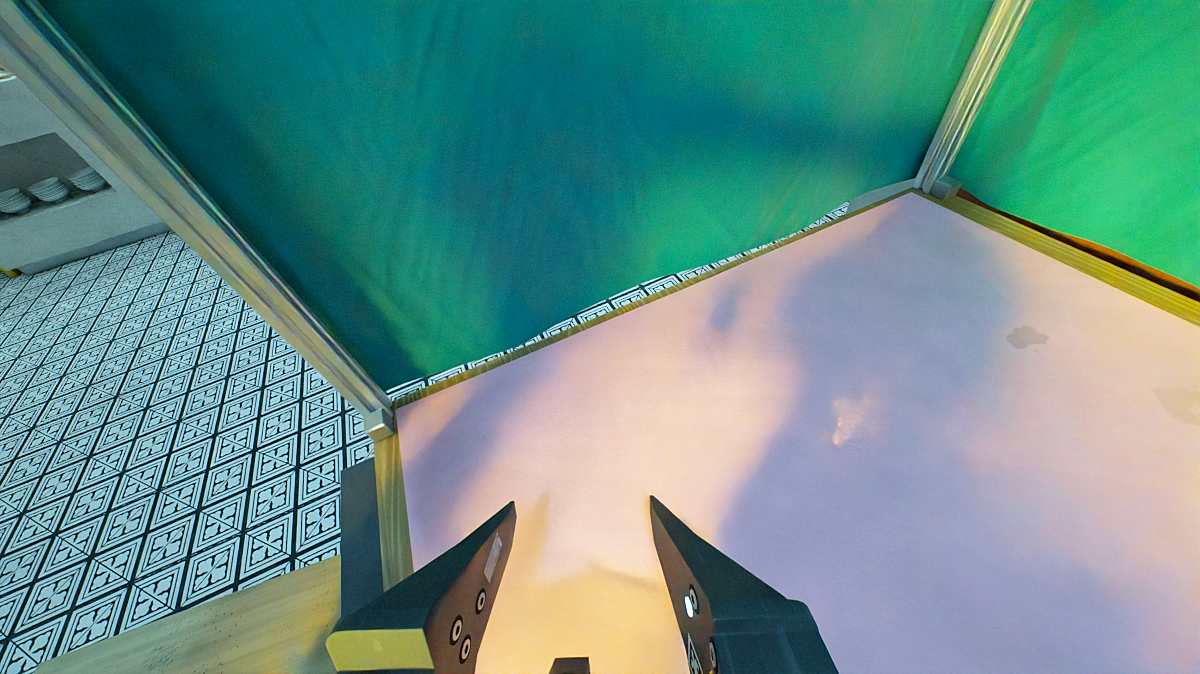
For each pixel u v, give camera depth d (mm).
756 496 294
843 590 251
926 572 251
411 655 121
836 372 350
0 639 1149
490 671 249
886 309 387
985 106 441
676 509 295
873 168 487
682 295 437
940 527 265
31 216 2412
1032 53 393
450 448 354
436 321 370
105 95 192
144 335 1998
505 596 274
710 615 117
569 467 328
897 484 286
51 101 183
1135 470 271
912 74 418
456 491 328
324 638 340
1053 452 285
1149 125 344
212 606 369
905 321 375
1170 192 352
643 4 284
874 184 506
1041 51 387
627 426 344
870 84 394
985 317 366
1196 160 333
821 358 361
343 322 343
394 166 275
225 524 1283
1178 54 317
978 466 286
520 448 345
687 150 366
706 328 402
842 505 282
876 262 429
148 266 2450
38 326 2185
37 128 2203
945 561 253
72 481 1477
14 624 1171
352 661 122
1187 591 229
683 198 399
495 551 168
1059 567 244
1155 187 358
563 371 392
